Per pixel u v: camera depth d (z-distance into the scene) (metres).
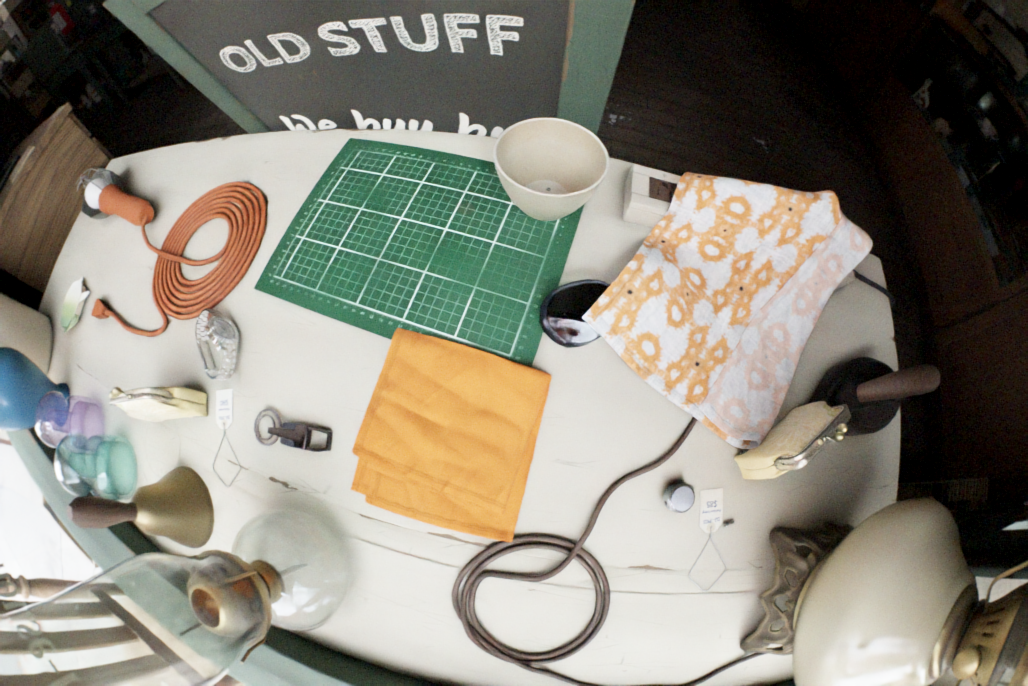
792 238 0.281
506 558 0.267
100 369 0.298
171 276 0.333
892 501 0.268
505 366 0.300
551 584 0.261
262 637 0.143
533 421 0.294
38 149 0.260
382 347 0.316
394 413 0.295
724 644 0.237
